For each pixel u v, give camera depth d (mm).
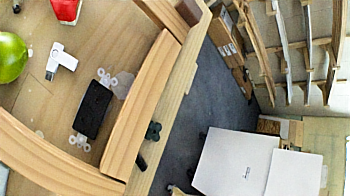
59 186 99
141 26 227
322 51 1027
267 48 1583
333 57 802
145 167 230
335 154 1354
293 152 603
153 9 183
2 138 54
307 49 1103
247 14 1066
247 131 965
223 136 1126
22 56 80
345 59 817
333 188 1167
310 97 1720
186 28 230
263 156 779
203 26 350
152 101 187
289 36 1231
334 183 1185
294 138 2170
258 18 1315
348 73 880
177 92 289
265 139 818
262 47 1334
